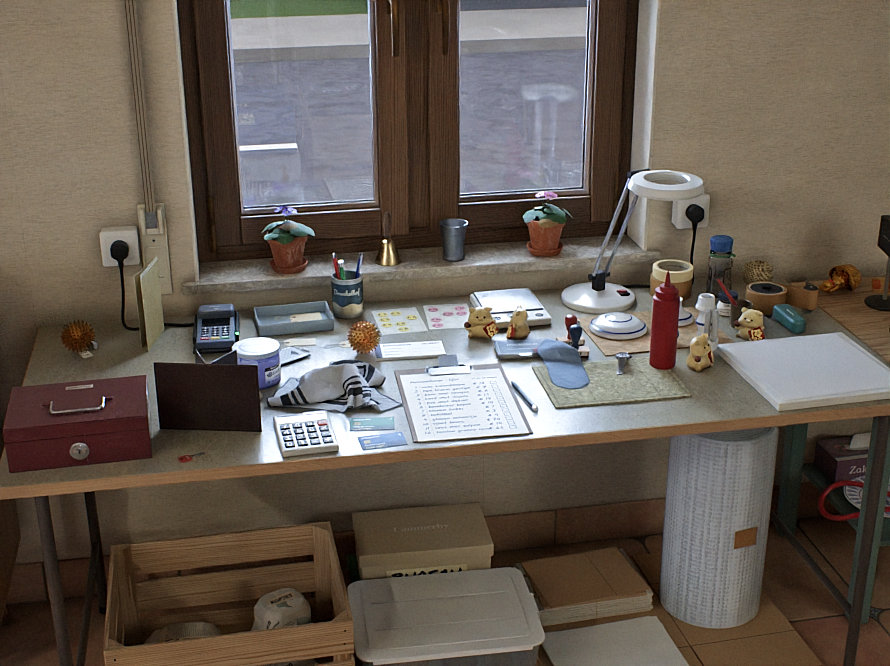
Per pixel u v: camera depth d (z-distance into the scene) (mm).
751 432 2851
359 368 2590
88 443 2246
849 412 2463
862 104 3071
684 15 2901
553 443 2362
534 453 3271
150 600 2911
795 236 3174
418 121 3014
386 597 2844
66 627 2379
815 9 2955
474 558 2991
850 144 3106
